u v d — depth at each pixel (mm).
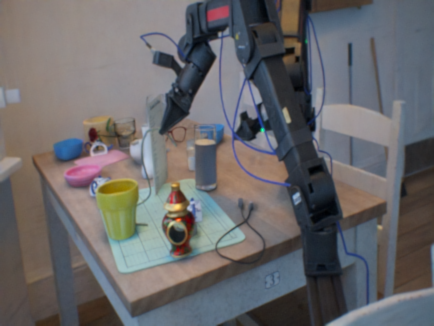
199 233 1221
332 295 874
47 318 2576
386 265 1528
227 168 1638
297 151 944
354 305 1336
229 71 2908
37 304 2553
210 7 1137
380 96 3391
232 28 1037
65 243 2046
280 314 1494
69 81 2484
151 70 2680
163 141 1563
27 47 2369
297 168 933
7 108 2367
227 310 1133
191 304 1084
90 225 1337
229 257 1096
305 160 943
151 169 1612
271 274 1176
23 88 2387
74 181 1607
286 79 995
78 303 2657
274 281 1184
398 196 1507
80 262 2636
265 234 1189
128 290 1025
